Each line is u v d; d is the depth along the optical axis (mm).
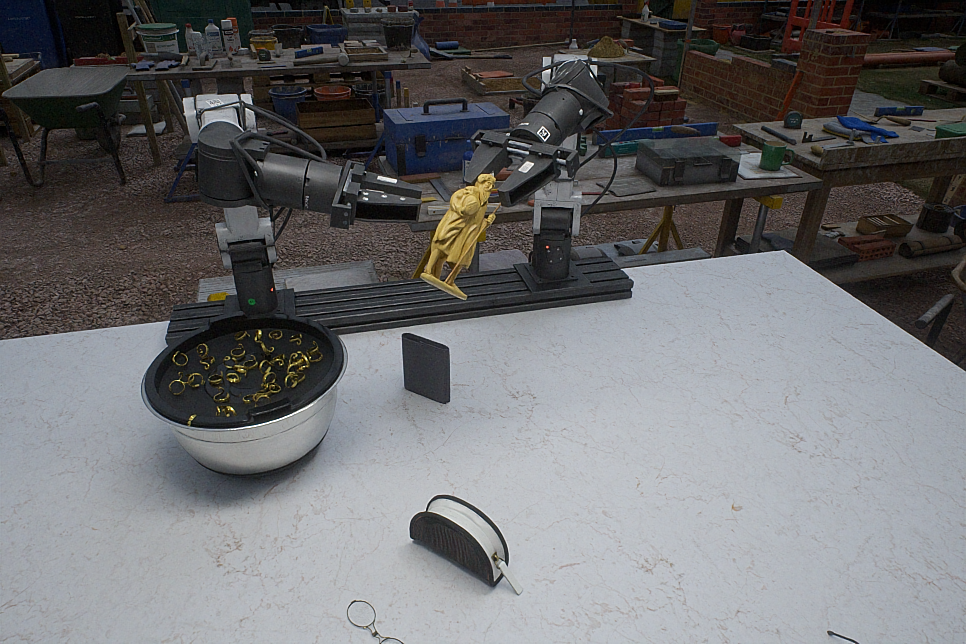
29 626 740
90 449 983
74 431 1016
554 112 837
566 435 1024
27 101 4174
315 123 4403
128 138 5444
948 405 1100
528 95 5862
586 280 1361
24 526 859
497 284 1353
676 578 805
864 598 785
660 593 787
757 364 1194
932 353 1232
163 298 3226
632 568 816
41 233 3838
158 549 831
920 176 2772
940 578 810
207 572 803
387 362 1183
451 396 1102
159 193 4399
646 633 743
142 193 4393
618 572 811
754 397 1111
